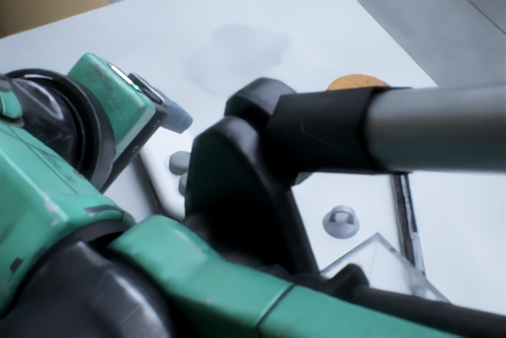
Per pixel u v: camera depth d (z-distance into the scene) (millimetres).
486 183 484
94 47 563
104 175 294
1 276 179
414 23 1901
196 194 191
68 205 184
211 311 150
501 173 121
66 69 548
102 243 194
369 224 464
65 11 1193
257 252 179
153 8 591
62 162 222
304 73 547
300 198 476
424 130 126
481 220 466
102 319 160
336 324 125
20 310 170
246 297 146
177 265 169
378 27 579
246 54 559
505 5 1947
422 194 479
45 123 256
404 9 1935
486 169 120
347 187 482
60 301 166
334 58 557
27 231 180
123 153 327
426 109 127
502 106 114
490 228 463
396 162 136
